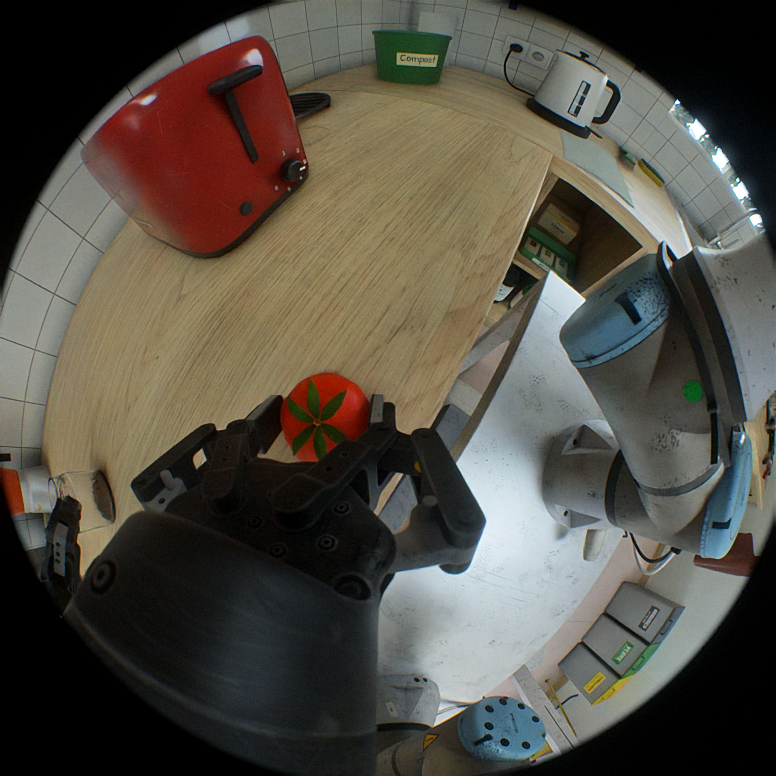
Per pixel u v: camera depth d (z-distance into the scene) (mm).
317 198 211
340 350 187
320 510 67
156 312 187
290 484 69
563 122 264
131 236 205
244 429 111
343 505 72
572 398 252
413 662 196
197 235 152
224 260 197
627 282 82
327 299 193
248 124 100
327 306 192
